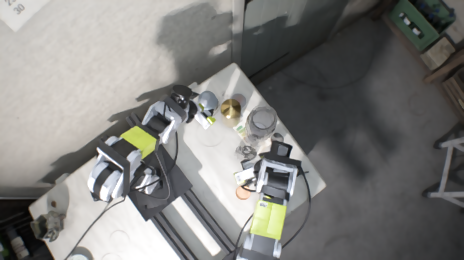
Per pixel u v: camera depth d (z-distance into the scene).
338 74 1.957
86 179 0.969
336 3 1.437
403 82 1.941
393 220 1.735
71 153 1.063
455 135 1.848
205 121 0.840
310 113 1.900
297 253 1.711
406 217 1.736
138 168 0.750
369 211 1.754
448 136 1.847
